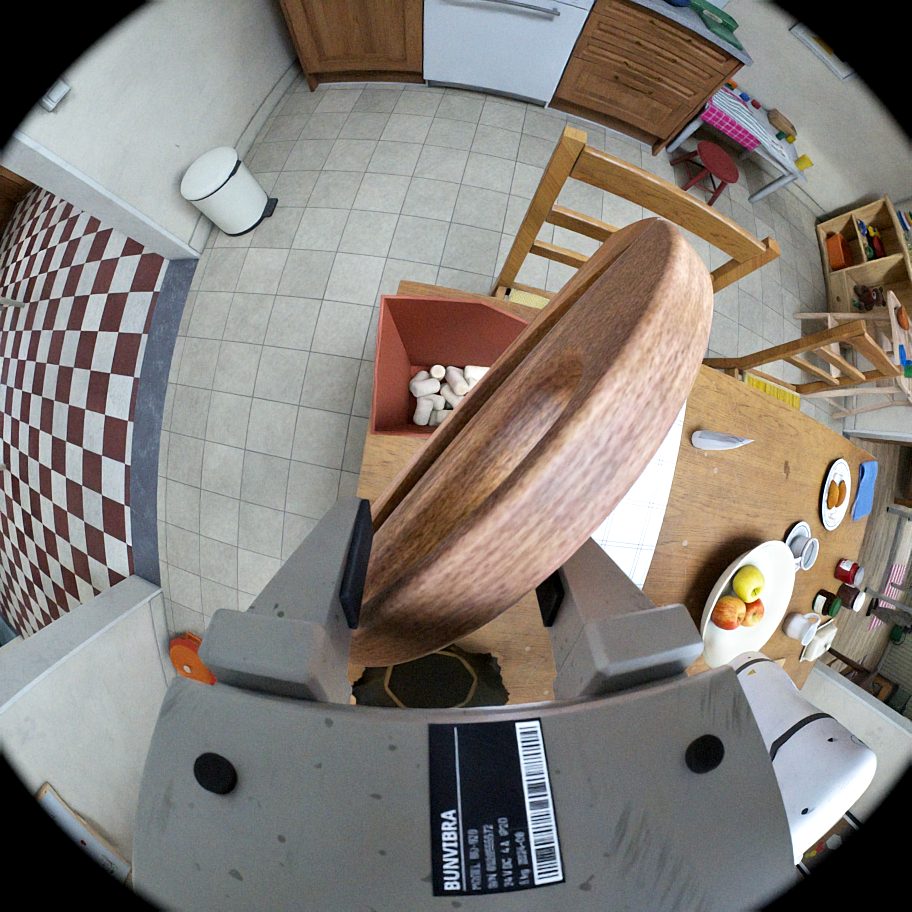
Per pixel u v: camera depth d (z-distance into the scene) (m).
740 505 0.619
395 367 0.337
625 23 0.518
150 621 1.170
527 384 0.107
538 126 1.231
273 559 1.316
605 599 0.064
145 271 1.155
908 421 0.909
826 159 0.818
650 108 0.956
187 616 1.307
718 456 0.604
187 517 1.274
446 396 0.513
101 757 0.531
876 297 1.015
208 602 1.310
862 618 1.768
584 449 0.064
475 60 0.918
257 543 1.306
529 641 0.605
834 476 0.639
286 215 1.201
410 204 1.237
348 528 0.082
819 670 1.197
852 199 0.927
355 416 1.296
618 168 0.386
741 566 0.604
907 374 0.636
